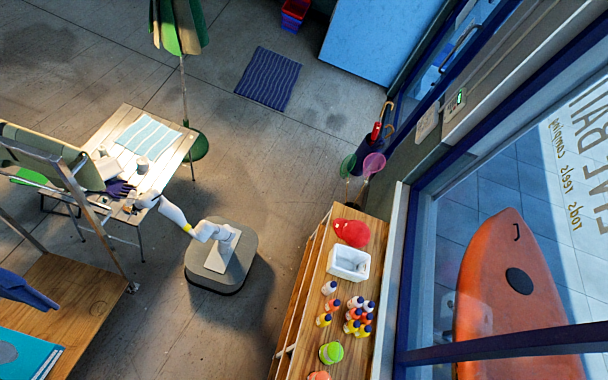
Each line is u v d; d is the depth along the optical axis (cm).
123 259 255.9
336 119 389.4
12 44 329.3
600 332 96.8
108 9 383.9
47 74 322.2
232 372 236.7
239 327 251.3
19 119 293.5
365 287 210.0
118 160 219.2
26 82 312.8
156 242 267.6
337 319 195.8
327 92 409.3
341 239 223.0
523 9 187.2
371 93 428.8
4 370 180.3
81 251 252.5
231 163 322.3
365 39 398.2
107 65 344.8
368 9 372.4
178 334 240.0
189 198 293.1
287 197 318.5
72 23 360.5
